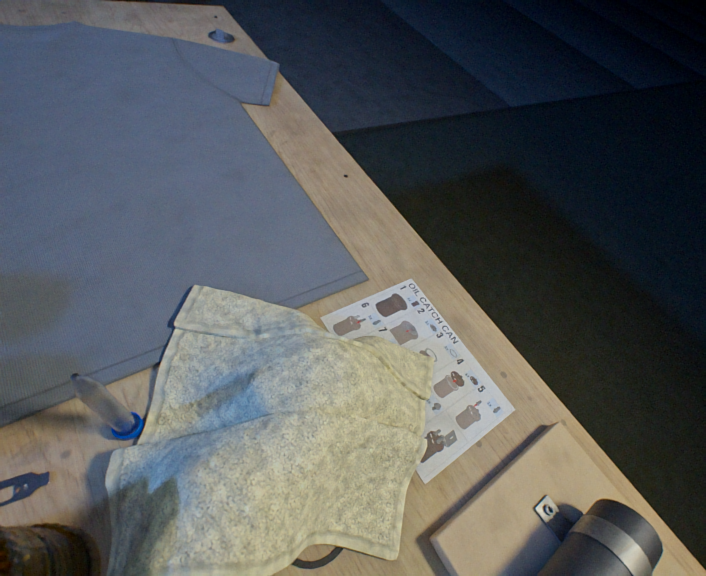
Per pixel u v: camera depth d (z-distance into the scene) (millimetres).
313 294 438
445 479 357
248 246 457
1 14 617
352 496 316
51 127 491
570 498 357
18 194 419
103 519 278
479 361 448
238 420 309
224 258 438
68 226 411
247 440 259
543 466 370
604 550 285
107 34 653
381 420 341
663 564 343
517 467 362
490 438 393
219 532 218
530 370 459
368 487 324
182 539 213
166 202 465
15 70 539
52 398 310
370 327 437
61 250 392
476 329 476
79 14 677
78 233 409
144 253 415
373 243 521
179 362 348
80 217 421
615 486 397
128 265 401
